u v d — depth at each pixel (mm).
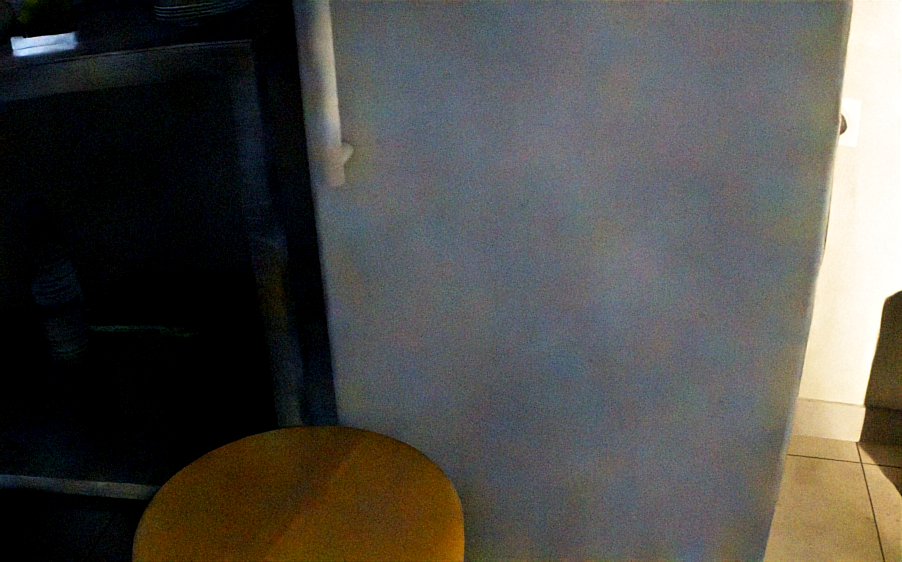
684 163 914
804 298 980
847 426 1749
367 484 1086
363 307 1106
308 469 1113
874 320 1604
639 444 1154
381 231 1037
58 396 1654
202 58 957
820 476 1693
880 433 1740
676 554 1253
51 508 1745
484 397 1156
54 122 1658
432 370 1145
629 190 947
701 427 1119
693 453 1145
